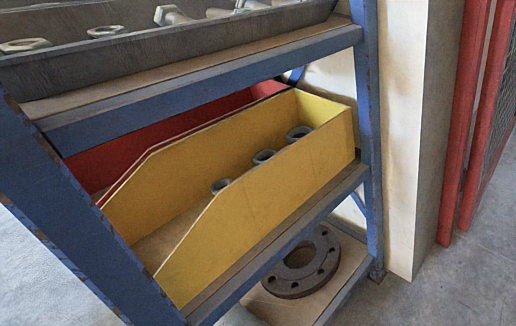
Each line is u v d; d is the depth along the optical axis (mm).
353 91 635
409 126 602
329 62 631
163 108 272
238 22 349
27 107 230
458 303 850
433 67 556
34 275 843
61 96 246
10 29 296
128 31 340
